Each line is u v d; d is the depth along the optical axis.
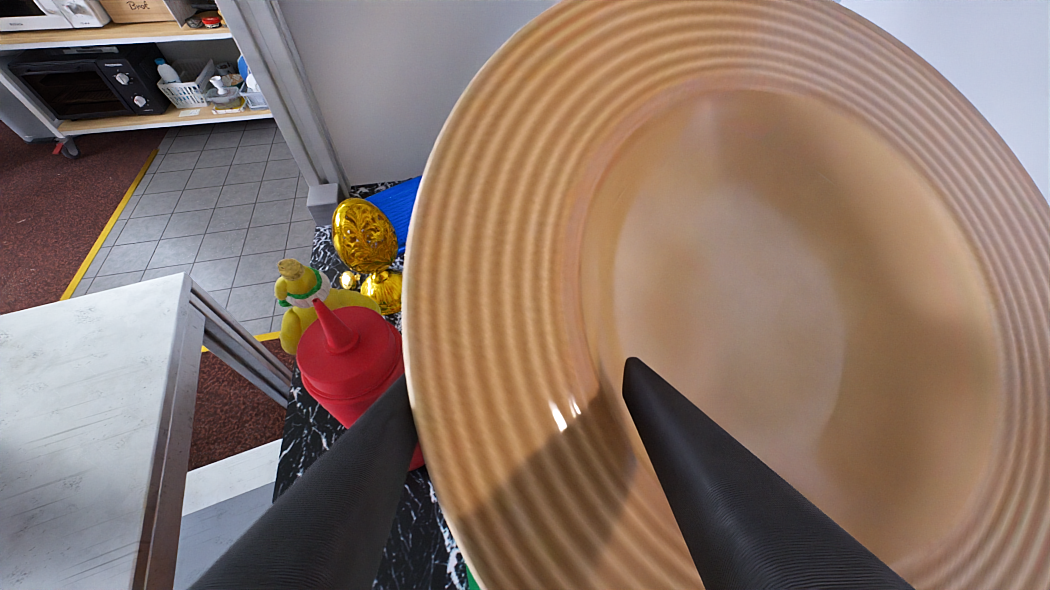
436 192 0.093
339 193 0.475
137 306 0.464
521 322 0.093
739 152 0.145
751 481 0.060
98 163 1.811
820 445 0.130
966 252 0.133
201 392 1.132
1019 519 0.109
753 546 0.051
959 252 0.134
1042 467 0.115
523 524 0.081
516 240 0.097
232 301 1.339
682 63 0.124
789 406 0.135
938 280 0.138
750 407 0.132
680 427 0.073
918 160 0.137
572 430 0.090
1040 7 0.302
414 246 0.089
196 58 2.013
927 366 0.134
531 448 0.086
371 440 0.071
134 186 1.710
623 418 0.104
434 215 0.092
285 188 1.737
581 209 0.106
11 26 1.480
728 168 0.147
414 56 0.424
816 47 0.137
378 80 0.435
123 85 1.699
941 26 0.361
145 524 0.330
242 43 0.349
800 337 0.142
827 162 0.145
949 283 0.136
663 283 0.136
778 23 0.135
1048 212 0.140
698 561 0.062
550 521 0.083
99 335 0.438
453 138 0.098
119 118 1.807
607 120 0.113
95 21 1.527
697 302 0.137
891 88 0.140
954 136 0.141
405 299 0.086
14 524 0.324
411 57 0.424
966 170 0.139
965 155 0.140
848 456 0.128
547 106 0.108
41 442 0.365
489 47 0.434
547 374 0.092
